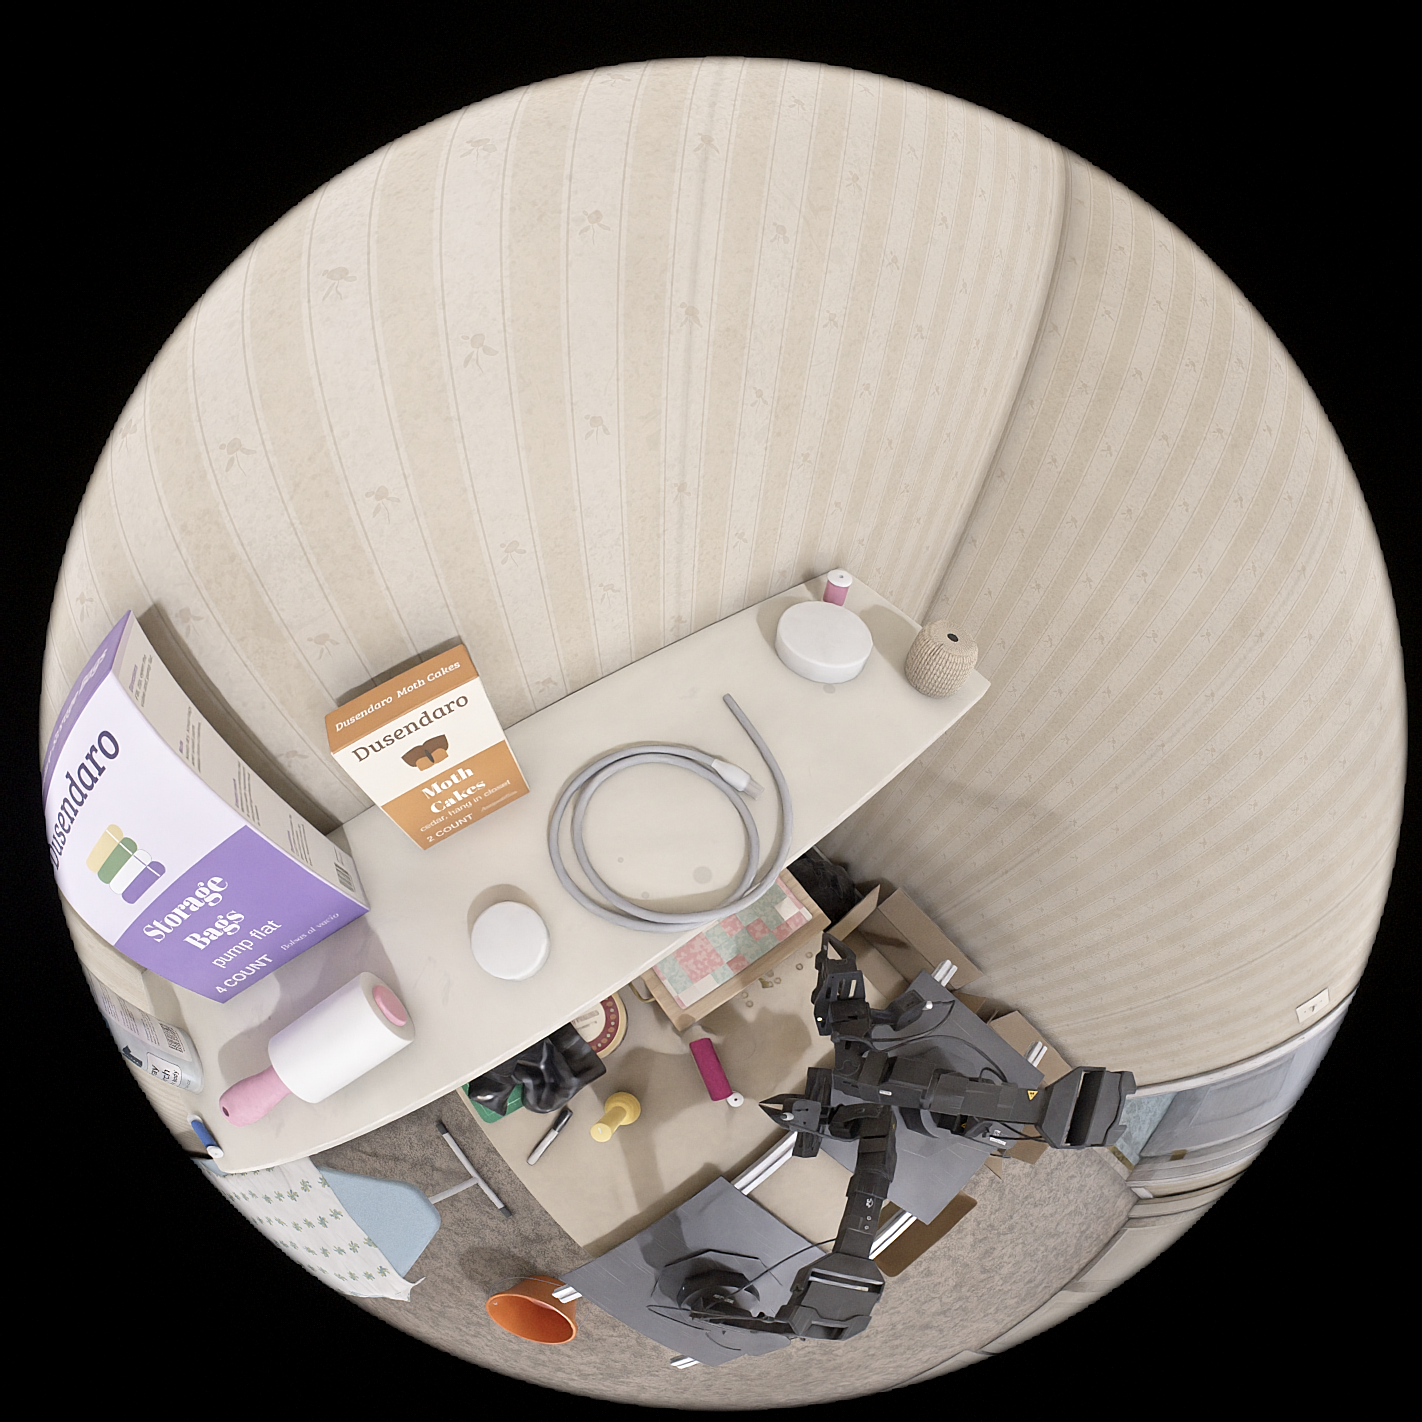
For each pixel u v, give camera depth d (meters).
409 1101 0.211
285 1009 0.223
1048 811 0.840
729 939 0.747
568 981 0.277
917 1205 0.551
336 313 0.110
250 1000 0.216
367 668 0.259
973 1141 0.617
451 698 0.245
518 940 0.276
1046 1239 0.800
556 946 0.290
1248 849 0.474
